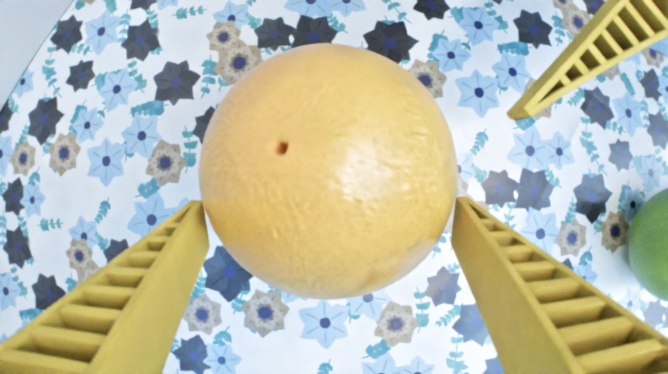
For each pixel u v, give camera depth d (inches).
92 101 10.04
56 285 9.67
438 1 10.48
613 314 2.86
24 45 9.44
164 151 10.01
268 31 10.29
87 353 2.63
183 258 4.26
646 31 4.61
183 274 4.23
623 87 10.52
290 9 10.35
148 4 10.26
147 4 10.26
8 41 8.82
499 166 10.23
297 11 10.35
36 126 9.94
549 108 10.38
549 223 10.17
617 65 10.56
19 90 9.99
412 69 10.33
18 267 9.66
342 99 3.86
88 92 10.05
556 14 10.59
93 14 10.20
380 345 9.85
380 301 9.92
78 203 9.85
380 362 9.82
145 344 3.13
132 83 10.10
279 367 9.74
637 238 9.02
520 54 10.46
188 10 10.27
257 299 9.84
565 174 10.27
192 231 4.61
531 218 10.17
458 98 10.31
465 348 9.90
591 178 10.29
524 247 3.90
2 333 9.49
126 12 10.23
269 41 10.27
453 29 10.44
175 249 4.04
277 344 9.78
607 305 2.93
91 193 9.88
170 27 10.23
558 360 2.48
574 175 10.28
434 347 9.88
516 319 3.24
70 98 10.03
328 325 9.85
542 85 4.88
